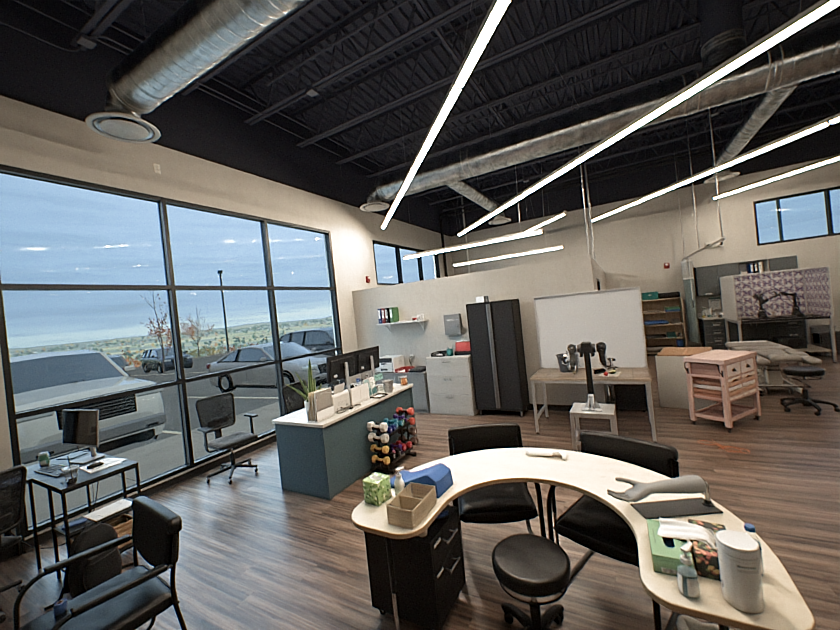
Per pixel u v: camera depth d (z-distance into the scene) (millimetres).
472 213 11989
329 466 3673
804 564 2236
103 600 1655
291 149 6503
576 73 5196
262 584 2552
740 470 3401
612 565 2390
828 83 7464
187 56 2875
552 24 5067
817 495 2904
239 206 5493
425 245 10758
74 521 2889
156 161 4537
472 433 2866
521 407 5570
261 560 2816
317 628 2139
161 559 1922
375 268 8442
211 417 4616
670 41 5678
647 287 9723
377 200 6869
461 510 2425
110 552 2720
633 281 9873
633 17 5043
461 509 2436
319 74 5596
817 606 1948
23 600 2643
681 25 5331
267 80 5553
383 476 2103
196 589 2571
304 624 2177
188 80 3151
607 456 2402
